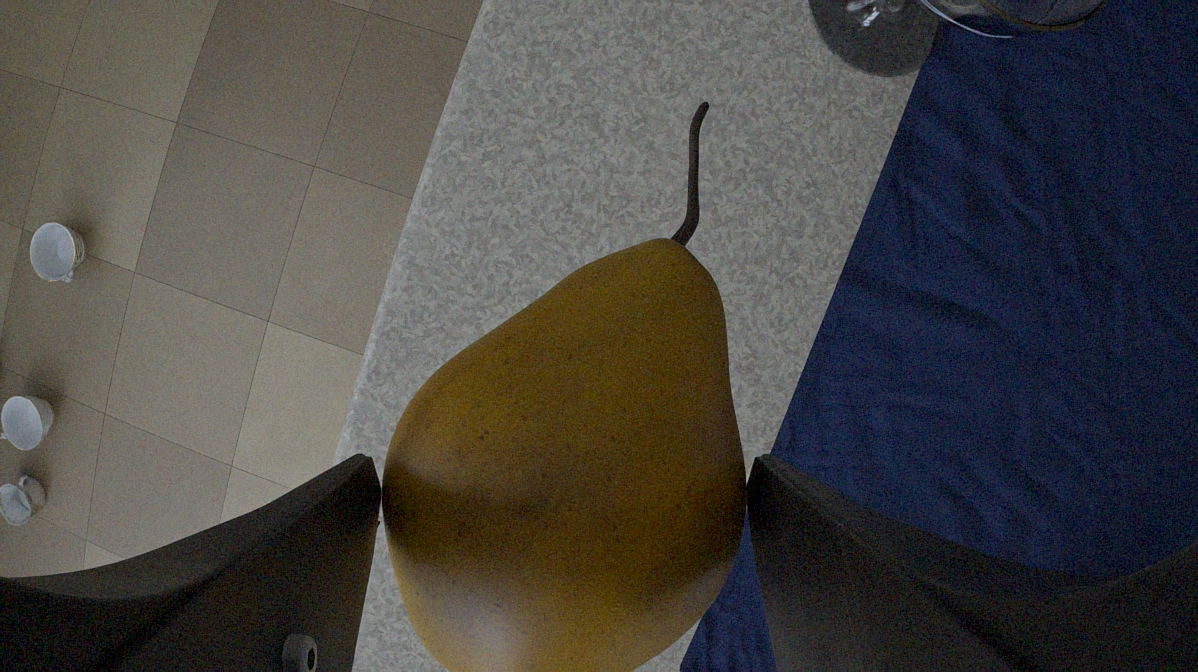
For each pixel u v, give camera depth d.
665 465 0.128
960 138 0.391
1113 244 0.403
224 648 0.078
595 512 0.123
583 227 0.390
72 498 1.306
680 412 0.133
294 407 1.302
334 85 1.234
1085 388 0.414
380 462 0.401
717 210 0.392
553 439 0.126
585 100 0.382
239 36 1.213
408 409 0.145
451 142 0.381
